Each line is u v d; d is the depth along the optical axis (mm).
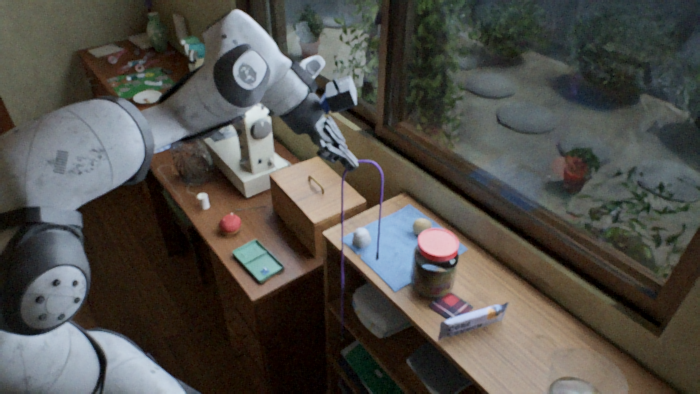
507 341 1032
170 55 2585
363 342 1344
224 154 1762
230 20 775
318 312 1593
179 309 2212
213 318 2174
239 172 1677
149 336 2099
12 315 476
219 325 2145
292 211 1495
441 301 1111
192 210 1635
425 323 1066
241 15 793
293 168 1585
